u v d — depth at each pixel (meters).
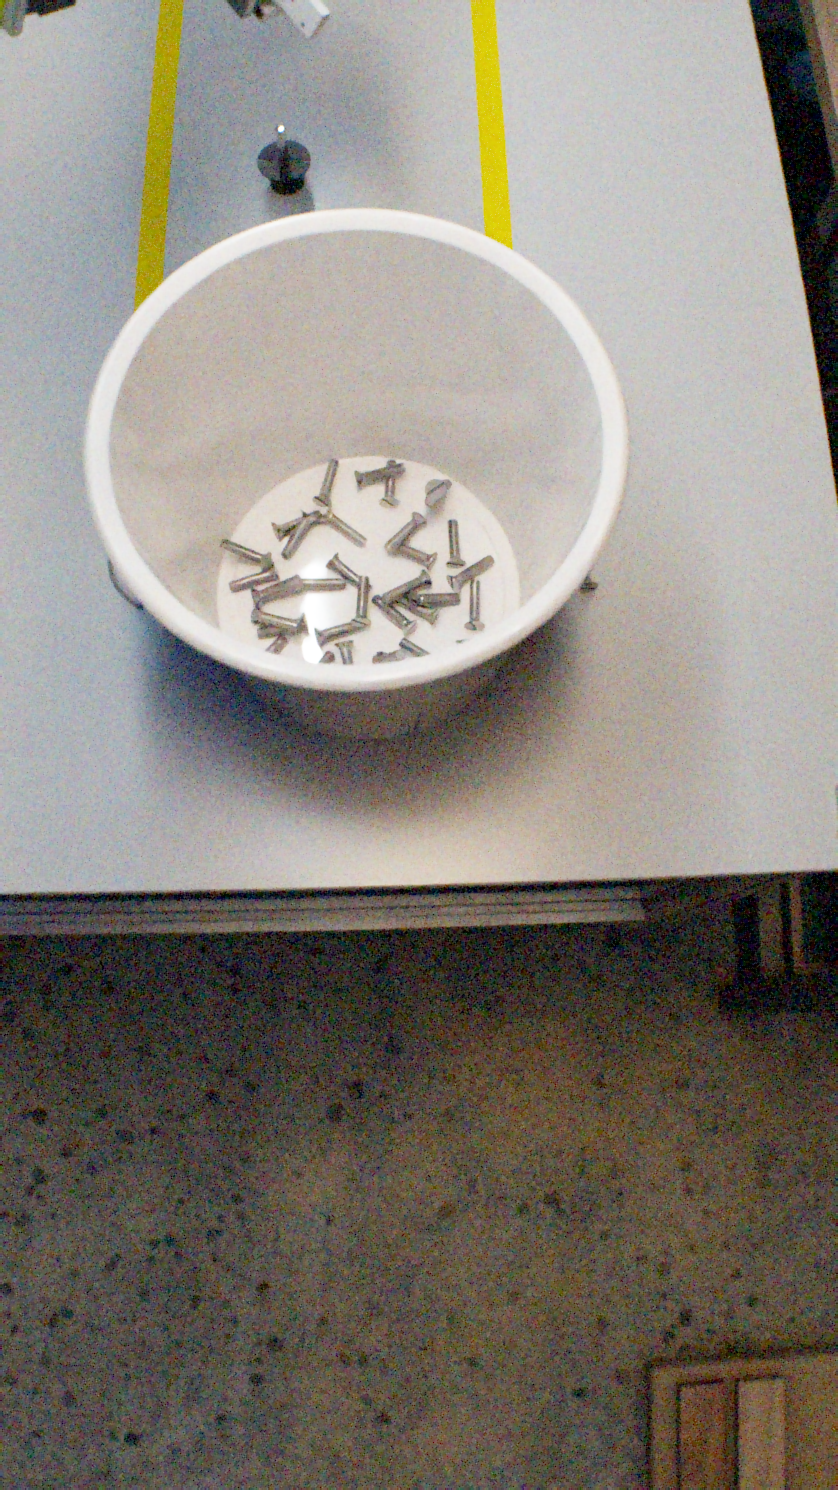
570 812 0.859
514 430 0.788
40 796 0.855
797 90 1.611
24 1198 1.570
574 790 0.863
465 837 0.854
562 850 0.853
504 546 0.900
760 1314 1.552
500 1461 1.504
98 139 0.980
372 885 0.846
